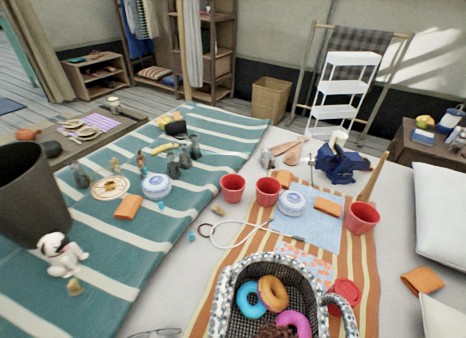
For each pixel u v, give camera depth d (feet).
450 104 6.986
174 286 2.315
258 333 1.900
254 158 4.035
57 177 3.415
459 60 6.400
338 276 2.467
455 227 2.565
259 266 2.185
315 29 7.666
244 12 8.450
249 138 4.469
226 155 4.013
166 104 9.713
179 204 3.119
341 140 3.950
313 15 7.460
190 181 3.479
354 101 8.270
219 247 2.658
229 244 2.697
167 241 2.495
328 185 3.585
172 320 2.086
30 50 7.784
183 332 2.021
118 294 2.203
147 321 2.070
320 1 7.169
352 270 2.527
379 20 6.741
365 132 7.859
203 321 2.083
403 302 2.302
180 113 5.183
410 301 2.313
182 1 4.646
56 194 2.468
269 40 8.553
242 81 10.036
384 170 3.947
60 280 2.290
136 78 10.715
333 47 6.935
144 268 2.360
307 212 3.124
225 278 1.531
